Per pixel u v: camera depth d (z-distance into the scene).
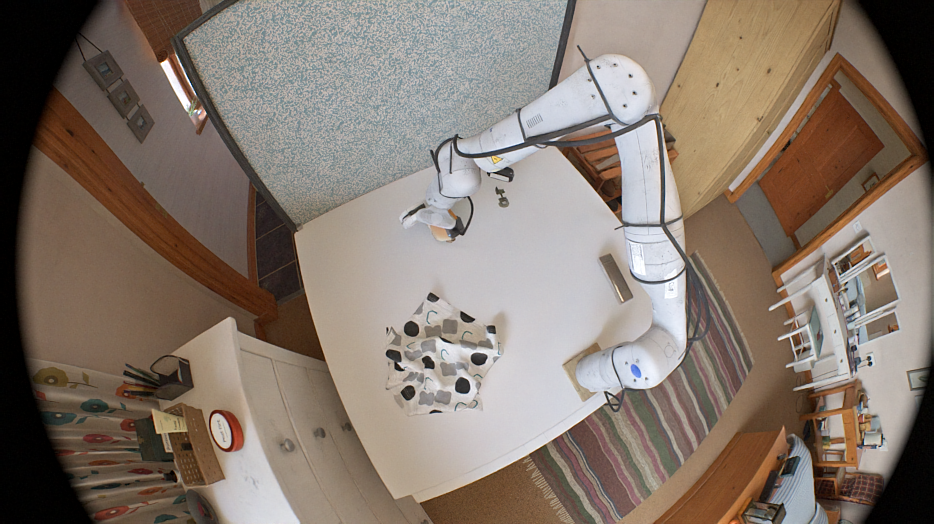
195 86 0.253
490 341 0.687
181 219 0.769
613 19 0.690
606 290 0.785
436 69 0.623
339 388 0.638
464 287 0.773
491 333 0.690
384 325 0.718
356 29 0.417
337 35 0.406
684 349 0.379
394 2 0.397
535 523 0.983
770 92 0.553
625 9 0.643
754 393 1.211
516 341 0.717
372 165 0.809
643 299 0.776
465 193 0.490
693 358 1.360
